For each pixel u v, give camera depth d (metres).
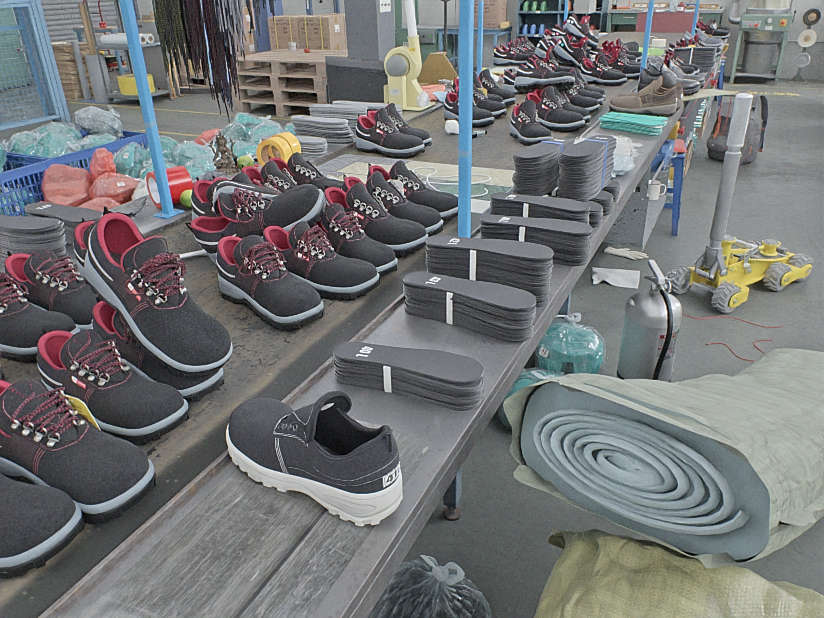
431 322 1.329
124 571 0.790
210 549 0.816
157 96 8.628
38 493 0.809
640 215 2.902
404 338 1.274
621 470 0.866
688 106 4.296
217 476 0.936
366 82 5.915
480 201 2.009
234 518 0.862
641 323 2.151
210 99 8.322
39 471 0.878
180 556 0.808
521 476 0.973
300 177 1.984
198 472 0.944
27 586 0.774
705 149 5.515
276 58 7.093
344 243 1.532
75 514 0.817
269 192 1.634
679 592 0.845
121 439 0.908
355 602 0.754
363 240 1.538
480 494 1.961
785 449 0.893
